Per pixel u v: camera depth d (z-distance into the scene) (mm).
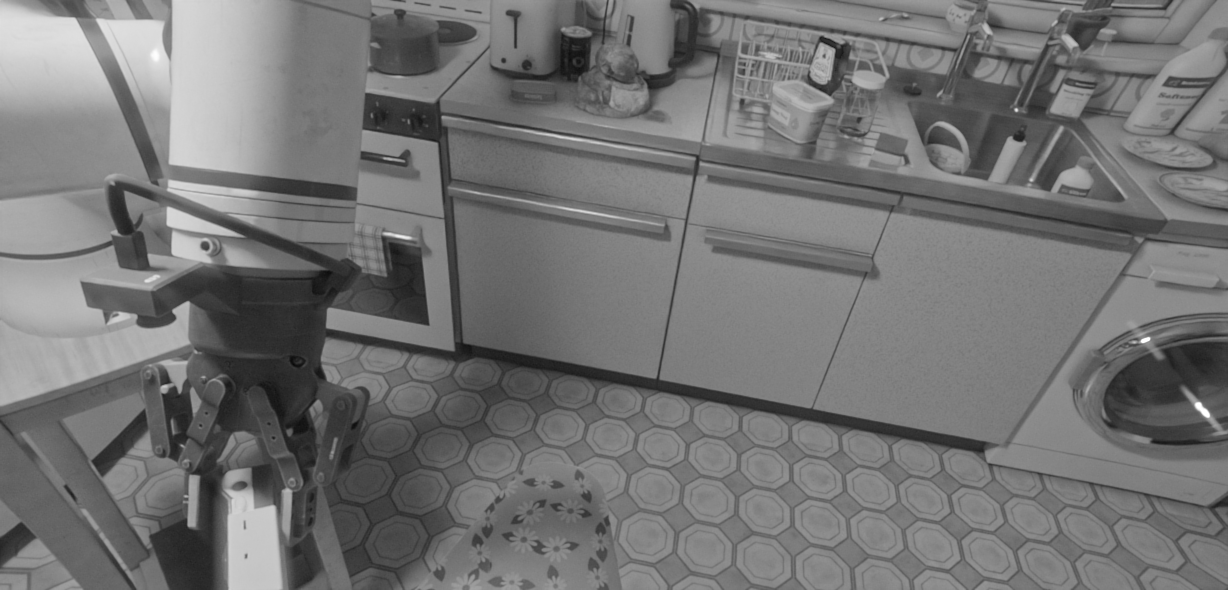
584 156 1643
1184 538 1962
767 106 1755
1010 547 1874
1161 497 2064
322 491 1247
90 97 418
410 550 1705
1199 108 1795
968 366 1840
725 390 2042
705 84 1814
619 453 1992
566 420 2068
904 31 1854
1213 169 1691
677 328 1925
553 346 2048
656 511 1856
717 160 1569
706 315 1879
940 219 1593
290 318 402
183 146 369
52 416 867
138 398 1799
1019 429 1973
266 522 425
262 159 368
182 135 369
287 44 363
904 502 1958
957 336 1786
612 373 2187
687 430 2083
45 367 872
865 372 1911
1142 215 1487
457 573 740
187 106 365
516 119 1591
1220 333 1629
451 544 1728
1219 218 1497
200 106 362
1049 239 1577
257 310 391
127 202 874
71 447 1233
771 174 1561
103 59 422
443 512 1794
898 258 1674
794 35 1941
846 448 2091
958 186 1514
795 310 1820
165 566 1357
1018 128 1879
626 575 1708
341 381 2105
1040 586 1791
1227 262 1564
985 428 1965
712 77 1857
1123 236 1508
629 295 1880
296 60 367
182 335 935
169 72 428
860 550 1825
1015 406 1897
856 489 1977
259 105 363
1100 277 1614
